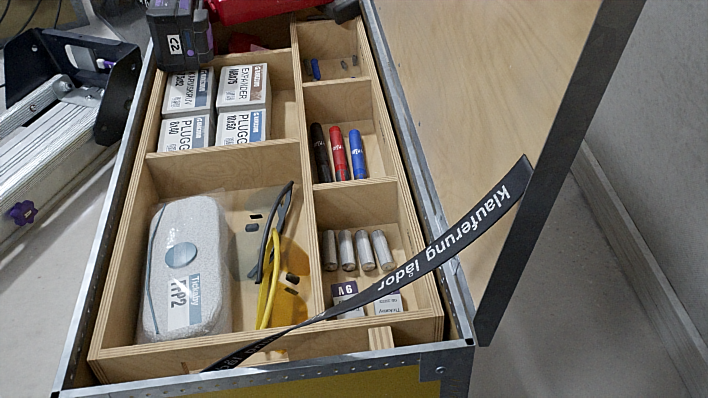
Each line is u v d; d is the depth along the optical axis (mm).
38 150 1028
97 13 1550
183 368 502
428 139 592
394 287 416
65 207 1026
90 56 1130
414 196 631
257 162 696
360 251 622
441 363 467
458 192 504
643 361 760
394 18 741
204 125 737
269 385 461
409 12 671
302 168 645
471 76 479
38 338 829
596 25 284
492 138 435
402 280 416
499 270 395
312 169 742
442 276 522
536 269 878
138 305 594
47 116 1104
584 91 308
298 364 451
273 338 456
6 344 824
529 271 876
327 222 654
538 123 366
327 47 924
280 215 673
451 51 528
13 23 1455
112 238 590
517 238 376
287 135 797
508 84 410
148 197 670
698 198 692
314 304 511
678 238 741
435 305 503
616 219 877
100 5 1486
